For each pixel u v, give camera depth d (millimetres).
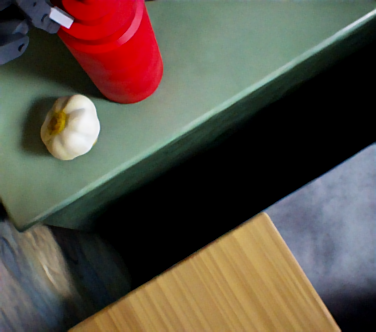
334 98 1118
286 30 598
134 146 596
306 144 1532
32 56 614
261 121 905
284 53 596
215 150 912
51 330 589
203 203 1534
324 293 636
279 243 427
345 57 815
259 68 596
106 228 1014
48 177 599
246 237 429
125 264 1258
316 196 648
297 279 423
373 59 960
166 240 1530
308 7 599
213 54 601
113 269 1086
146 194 927
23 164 602
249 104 746
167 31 607
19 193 599
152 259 1527
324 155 1525
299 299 422
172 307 427
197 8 607
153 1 611
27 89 610
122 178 726
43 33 616
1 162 604
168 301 428
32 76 612
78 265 880
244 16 603
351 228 641
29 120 607
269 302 423
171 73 602
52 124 574
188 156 835
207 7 607
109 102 603
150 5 611
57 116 574
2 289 535
